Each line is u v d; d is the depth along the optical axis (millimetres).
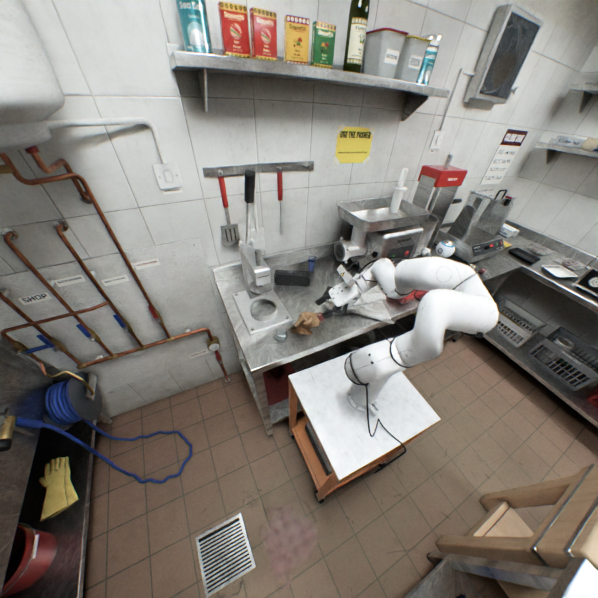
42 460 1147
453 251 1492
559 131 1545
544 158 1664
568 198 1619
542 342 1699
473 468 1419
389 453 1238
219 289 1168
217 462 1383
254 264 859
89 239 830
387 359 559
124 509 1180
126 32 559
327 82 790
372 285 857
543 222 1794
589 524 584
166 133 738
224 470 1355
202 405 1636
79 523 984
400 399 918
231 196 975
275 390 1495
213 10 601
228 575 1033
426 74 870
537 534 686
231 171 903
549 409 1731
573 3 1046
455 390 1825
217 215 1001
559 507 732
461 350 2131
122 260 923
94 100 613
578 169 1525
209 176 879
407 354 545
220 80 709
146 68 619
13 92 369
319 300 933
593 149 1349
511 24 931
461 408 1715
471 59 1018
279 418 1377
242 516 1202
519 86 1242
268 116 837
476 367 1998
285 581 1031
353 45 717
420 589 881
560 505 738
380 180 1265
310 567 1071
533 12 988
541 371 1711
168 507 1204
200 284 1175
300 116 884
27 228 723
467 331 473
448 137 1268
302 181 1073
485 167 1585
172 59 566
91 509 1166
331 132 978
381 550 1128
